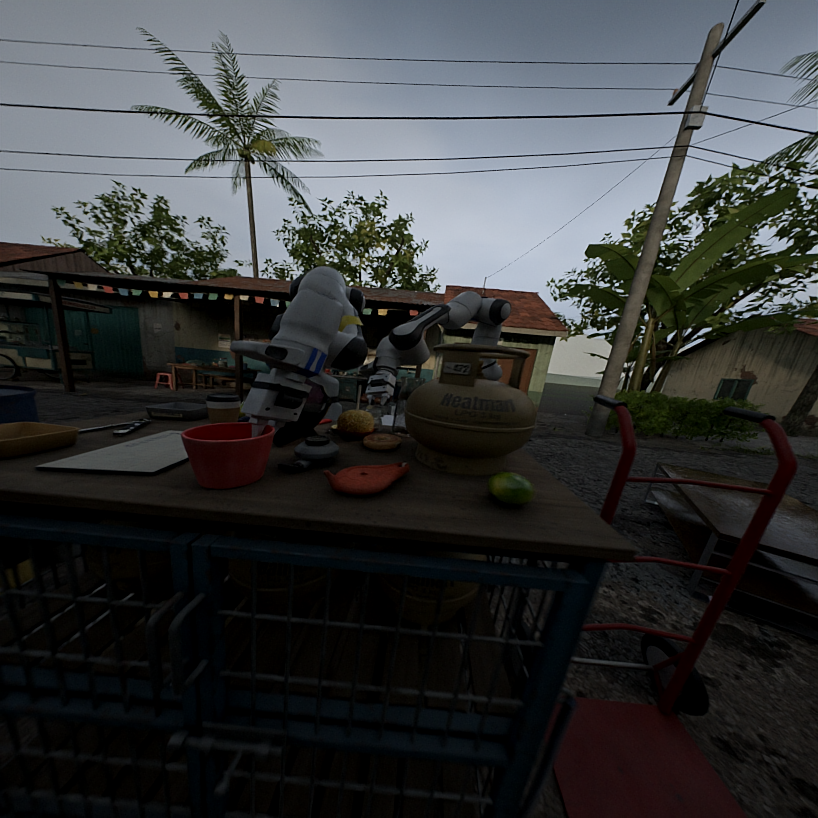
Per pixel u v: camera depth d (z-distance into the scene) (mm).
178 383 5853
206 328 6452
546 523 343
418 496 385
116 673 431
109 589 341
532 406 478
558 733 400
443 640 530
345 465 476
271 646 491
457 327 915
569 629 321
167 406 718
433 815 514
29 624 492
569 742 680
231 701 409
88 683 380
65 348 4389
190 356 6613
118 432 518
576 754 659
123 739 576
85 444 466
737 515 1308
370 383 796
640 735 706
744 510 1373
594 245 4657
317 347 424
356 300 795
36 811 454
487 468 488
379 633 532
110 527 326
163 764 414
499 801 395
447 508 358
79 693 406
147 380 6785
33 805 449
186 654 349
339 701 421
